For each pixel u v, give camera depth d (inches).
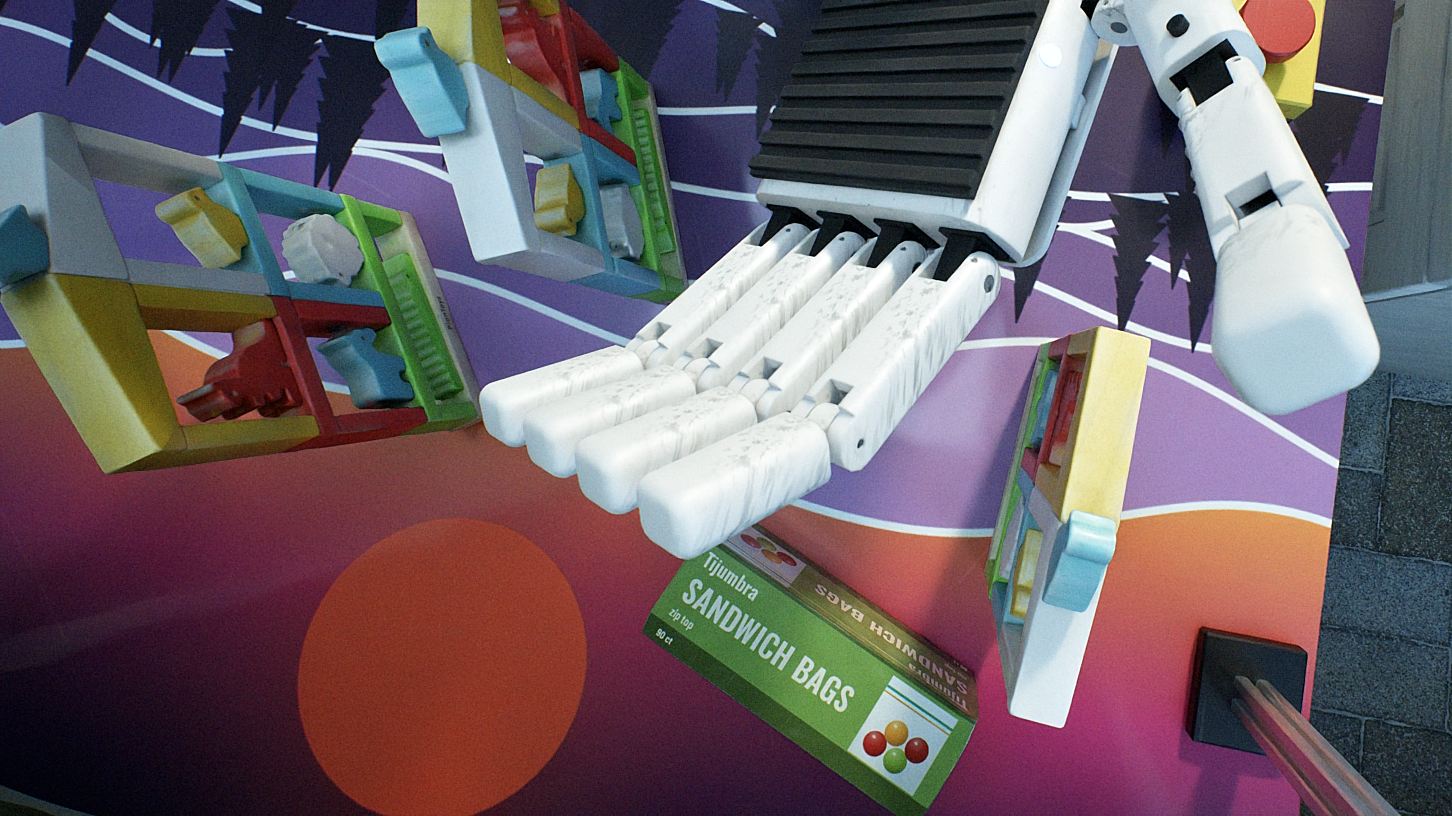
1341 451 48.21
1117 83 18.68
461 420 17.07
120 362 10.83
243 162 18.70
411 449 17.89
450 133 10.63
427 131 10.54
